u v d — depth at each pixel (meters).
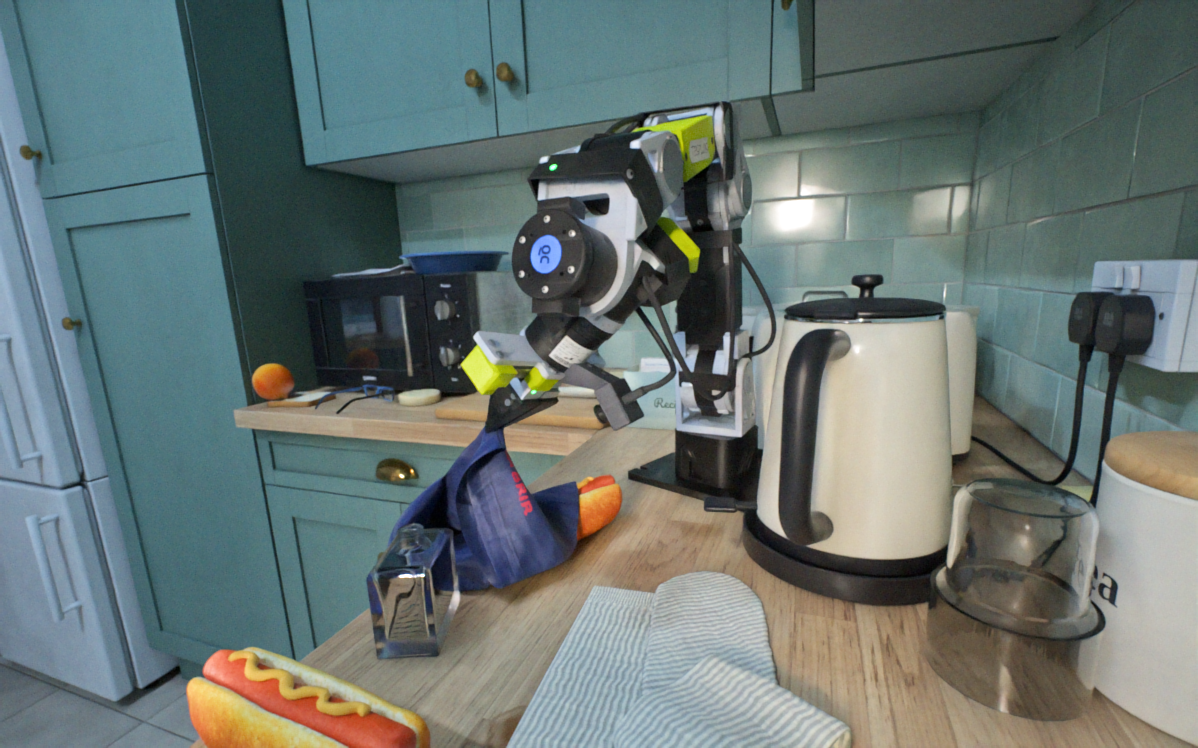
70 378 1.445
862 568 0.425
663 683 0.338
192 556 1.465
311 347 1.400
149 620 1.598
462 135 1.185
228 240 1.191
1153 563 0.291
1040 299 0.779
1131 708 0.308
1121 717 0.308
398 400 1.231
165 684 1.700
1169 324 0.435
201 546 1.441
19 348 1.359
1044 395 0.751
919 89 0.963
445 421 1.027
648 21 1.010
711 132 0.488
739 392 0.611
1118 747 0.290
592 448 0.829
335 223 1.455
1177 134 0.495
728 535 0.539
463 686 0.354
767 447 0.488
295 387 1.361
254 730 0.275
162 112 1.161
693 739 0.278
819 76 0.873
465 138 1.184
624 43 1.033
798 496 0.381
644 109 1.038
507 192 1.525
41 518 1.435
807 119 1.127
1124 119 0.583
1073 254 0.684
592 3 1.039
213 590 1.463
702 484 0.645
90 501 1.510
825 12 0.653
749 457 0.653
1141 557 0.297
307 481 1.229
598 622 0.407
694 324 0.610
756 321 0.775
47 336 1.407
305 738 0.263
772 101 1.002
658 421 0.909
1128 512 0.302
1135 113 0.563
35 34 1.254
